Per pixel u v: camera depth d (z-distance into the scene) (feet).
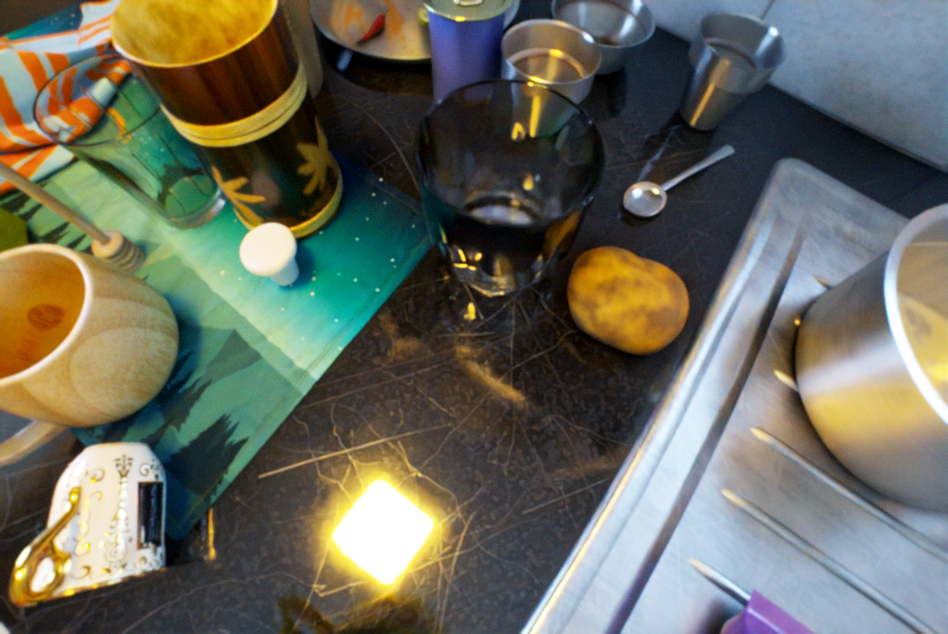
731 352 0.929
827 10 1.068
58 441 0.821
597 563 0.763
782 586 0.771
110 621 0.711
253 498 0.798
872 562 0.790
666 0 1.286
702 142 1.172
